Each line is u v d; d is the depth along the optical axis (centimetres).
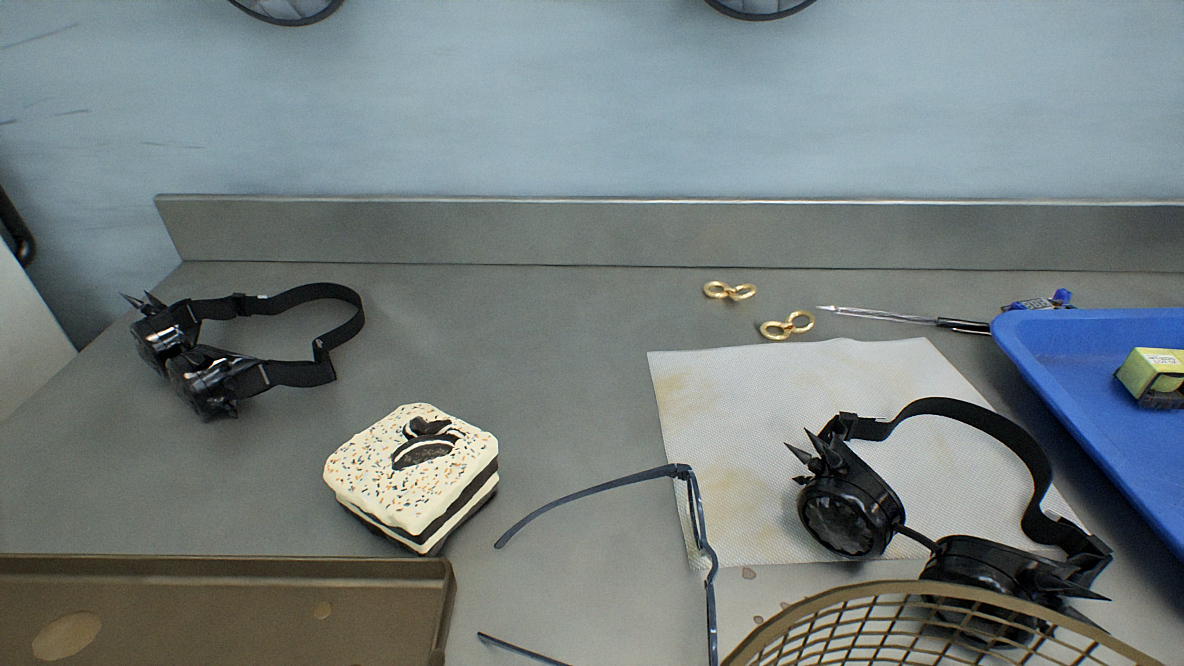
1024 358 43.1
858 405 43.9
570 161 58.4
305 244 60.7
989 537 35.3
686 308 54.3
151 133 59.0
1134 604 32.1
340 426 43.5
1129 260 56.9
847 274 58.3
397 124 57.1
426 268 60.7
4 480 40.1
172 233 60.7
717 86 53.6
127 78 55.9
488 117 56.3
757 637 22.3
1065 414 38.7
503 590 33.3
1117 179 56.6
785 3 44.5
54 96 57.3
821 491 32.6
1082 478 38.6
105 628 31.7
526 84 54.3
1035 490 37.4
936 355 48.3
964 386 45.4
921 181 57.7
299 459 41.1
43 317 62.7
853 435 40.5
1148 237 55.4
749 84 53.3
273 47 53.6
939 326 51.0
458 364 48.7
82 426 43.9
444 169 59.5
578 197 56.7
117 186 62.6
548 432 42.7
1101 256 56.8
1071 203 54.0
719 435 42.0
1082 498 37.4
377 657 30.3
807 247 57.9
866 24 50.0
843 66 52.0
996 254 57.2
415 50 53.1
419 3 50.9
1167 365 41.3
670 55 52.2
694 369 47.5
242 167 60.6
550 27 51.4
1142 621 31.4
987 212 54.8
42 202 64.2
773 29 50.6
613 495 38.3
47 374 63.2
